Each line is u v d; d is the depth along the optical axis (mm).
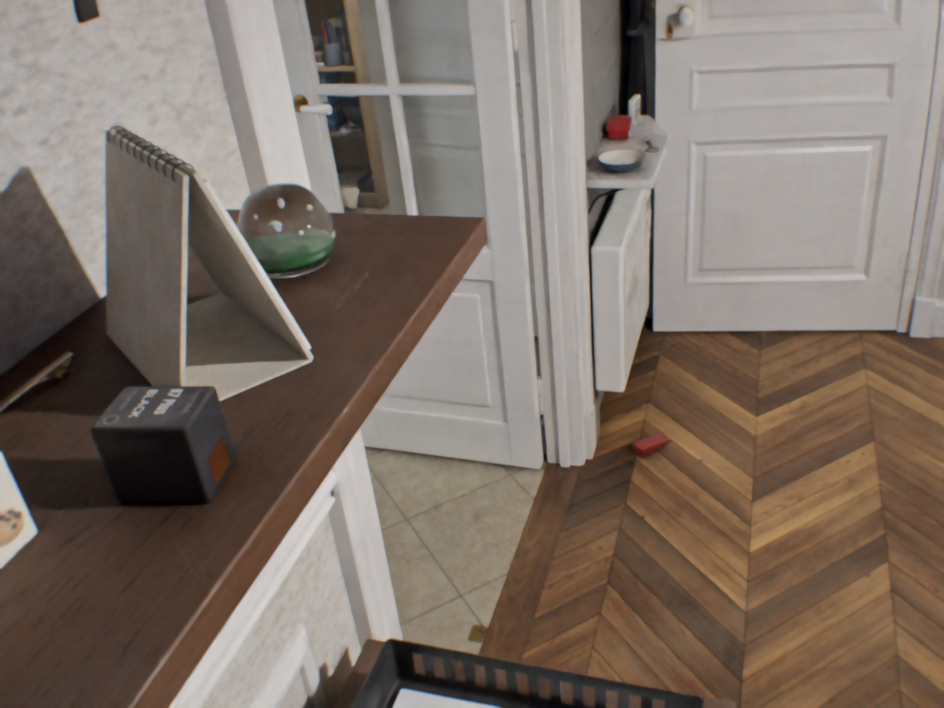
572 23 1971
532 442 2500
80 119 596
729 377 2886
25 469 453
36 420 494
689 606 2073
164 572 379
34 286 568
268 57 806
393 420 2626
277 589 875
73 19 579
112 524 410
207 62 729
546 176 2106
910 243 2875
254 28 766
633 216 2452
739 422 2672
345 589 1058
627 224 2400
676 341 3111
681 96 2728
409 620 2112
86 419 490
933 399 2684
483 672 996
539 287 2282
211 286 628
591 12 2219
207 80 731
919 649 1899
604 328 2408
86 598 369
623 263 2308
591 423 2522
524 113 2053
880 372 2835
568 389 2425
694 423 2686
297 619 947
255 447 453
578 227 2220
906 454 2475
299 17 2064
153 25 660
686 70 2686
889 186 2781
